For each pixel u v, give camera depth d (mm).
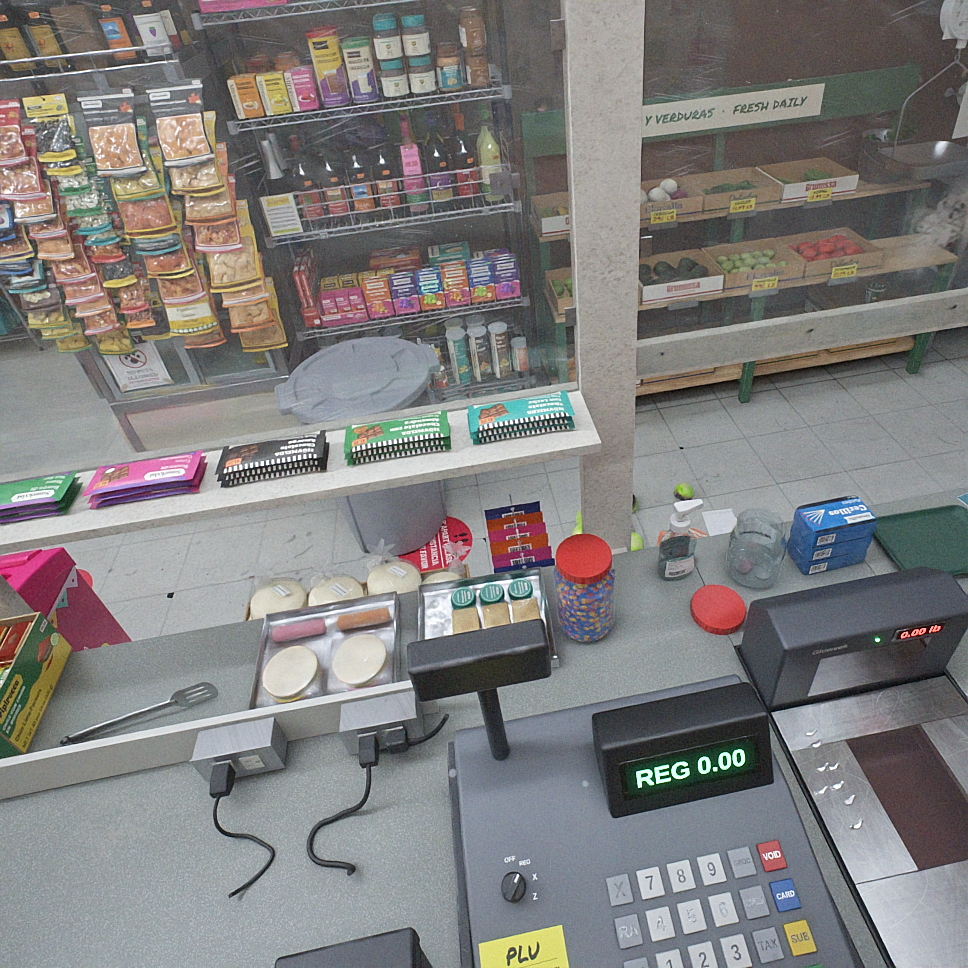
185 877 855
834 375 3208
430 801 904
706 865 667
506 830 699
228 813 914
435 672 617
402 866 843
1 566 1580
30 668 1048
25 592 1483
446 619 1138
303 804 915
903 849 812
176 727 934
